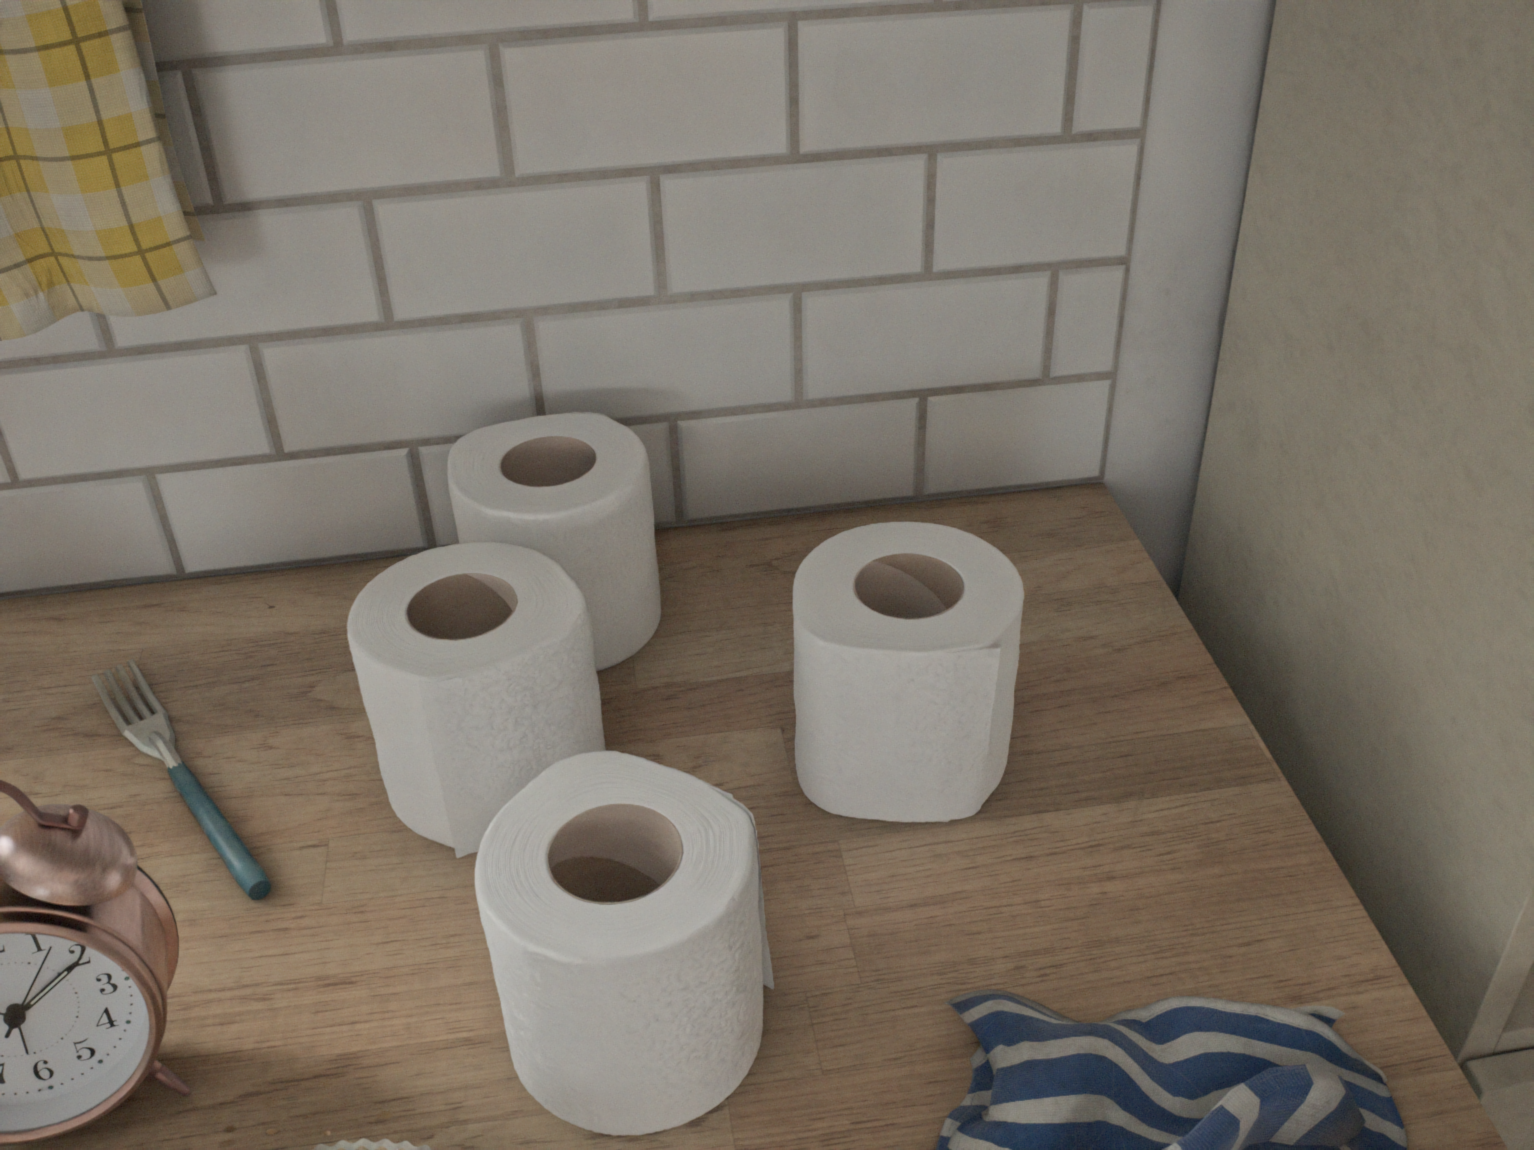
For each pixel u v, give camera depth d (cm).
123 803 72.3
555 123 74.8
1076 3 75.2
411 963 63.9
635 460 77.2
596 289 80.4
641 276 80.4
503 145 75.2
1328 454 75.0
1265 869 66.9
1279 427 80.2
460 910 66.3
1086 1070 55.5
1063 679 78.1
